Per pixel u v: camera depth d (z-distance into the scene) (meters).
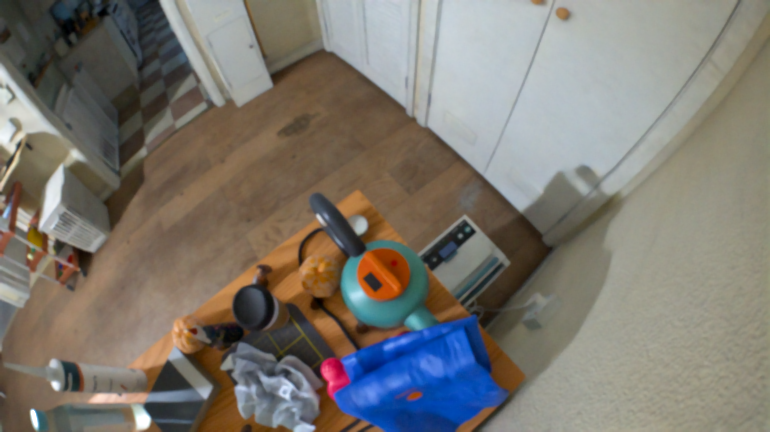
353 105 1.800
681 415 0.108
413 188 1.531
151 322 1.177
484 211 1.473
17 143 0.638
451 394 0.333
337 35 1.856
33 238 0.820
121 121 1.889
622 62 0.595
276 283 0.471
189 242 1.390
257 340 0.424
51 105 1.021
